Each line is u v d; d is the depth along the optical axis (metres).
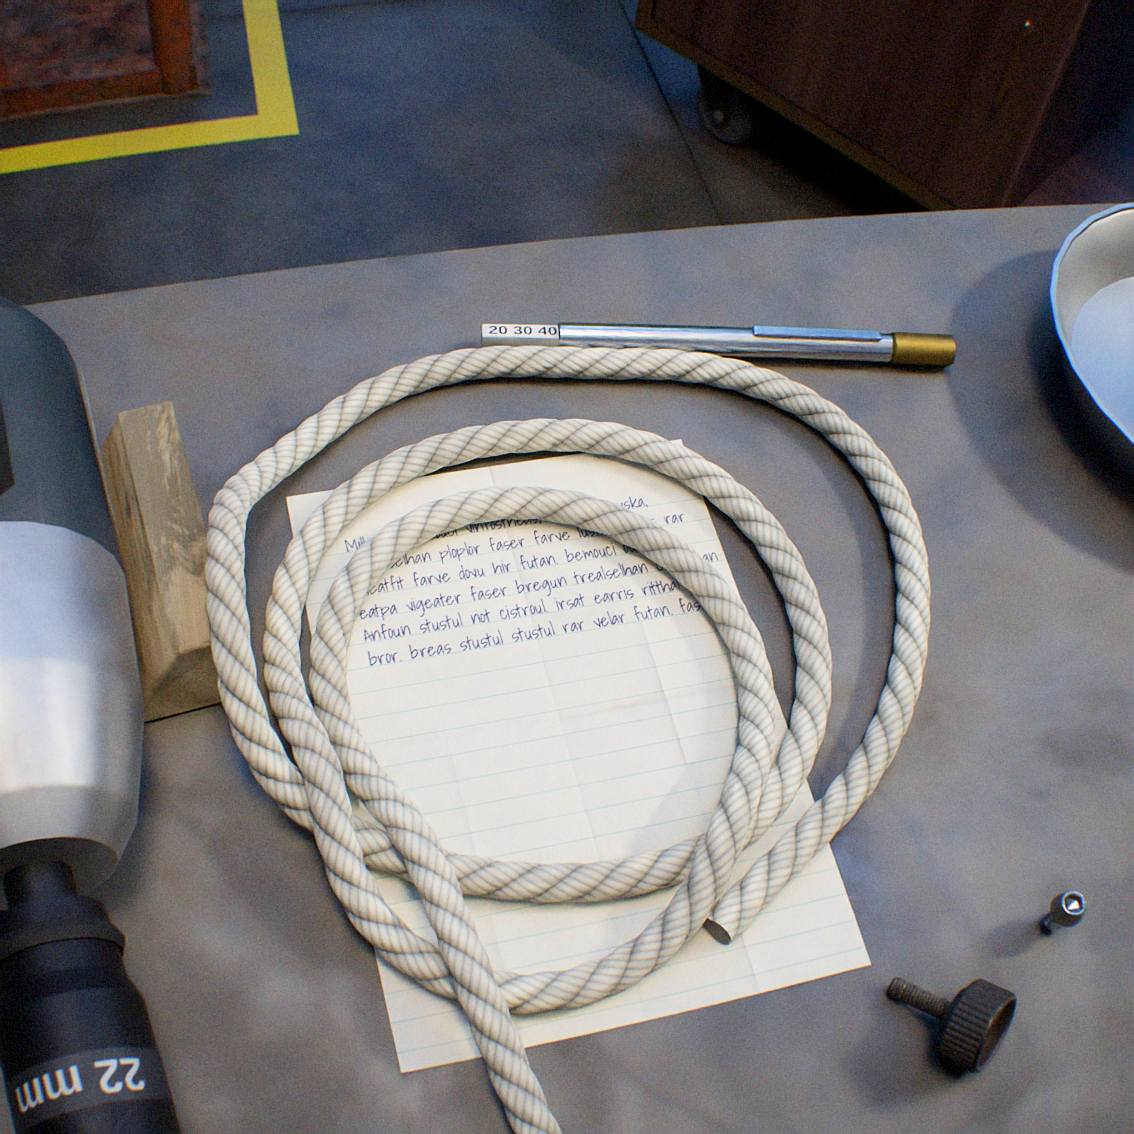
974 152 1.592
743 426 0.461
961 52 1.514
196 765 0.379
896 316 0.497
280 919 0.357
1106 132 1.796
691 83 1.985
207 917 0.356
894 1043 0.353
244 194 1.776
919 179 1.677
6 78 1.787
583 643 0.410
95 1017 0.284
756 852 0.379
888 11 1.548
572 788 0.385
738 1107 0.341
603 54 2.005
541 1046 0.346
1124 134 1.799
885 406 0.472
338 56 1.951
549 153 1.868
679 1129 0.337
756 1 1.674
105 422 0.439
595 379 0.466
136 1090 0.279
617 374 0.461
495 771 0.386
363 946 0.356
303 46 1.959
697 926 0.354
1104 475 0.466
